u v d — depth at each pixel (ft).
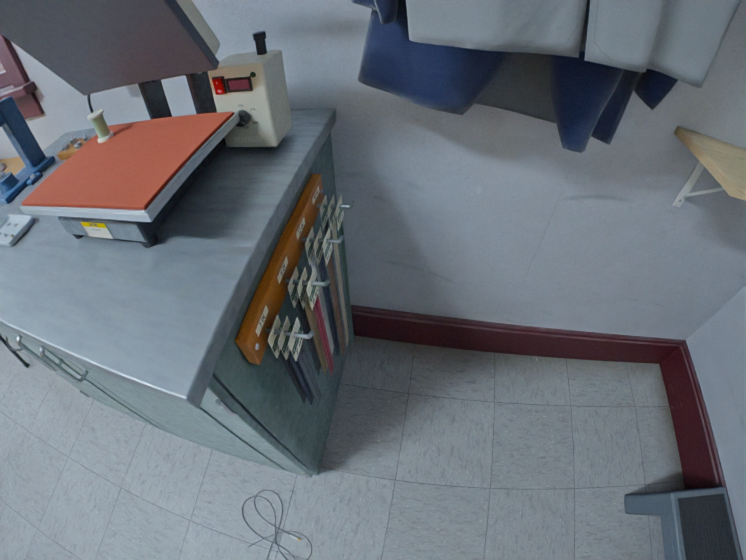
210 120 1.492
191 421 1.848
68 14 0.856
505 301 3.370
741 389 2.251
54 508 2.613
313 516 2.901
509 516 2.786
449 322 3.740
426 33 1.067
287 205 1.612
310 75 2.017
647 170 1.947
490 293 3.320
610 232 2.445
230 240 1.366
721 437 2.353
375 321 3.959
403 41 1.464
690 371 3.047
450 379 3.863
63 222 1.329
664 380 3.507
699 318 2.939
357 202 2.782
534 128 1.993
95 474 2.969
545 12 0.873
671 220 2.176
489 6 0.855
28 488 2.701
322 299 2.219
